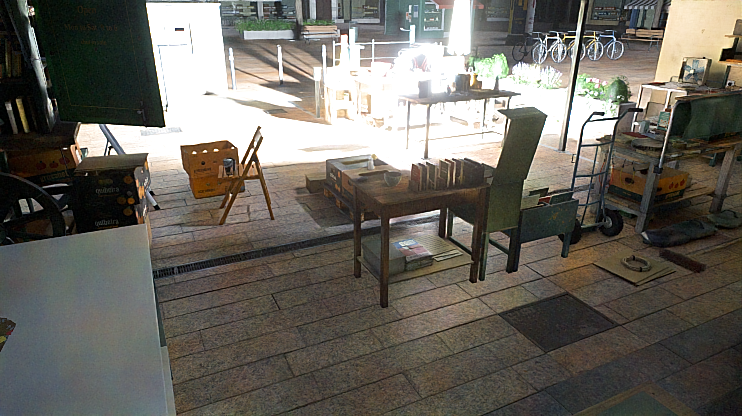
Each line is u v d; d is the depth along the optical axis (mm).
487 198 3343
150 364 1406
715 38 6489
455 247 3678
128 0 2988
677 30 6914
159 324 2477
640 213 4266
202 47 10553
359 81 8341
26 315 1625
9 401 1273
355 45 12406
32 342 1495
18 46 3015
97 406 1258
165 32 10149
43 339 1509
